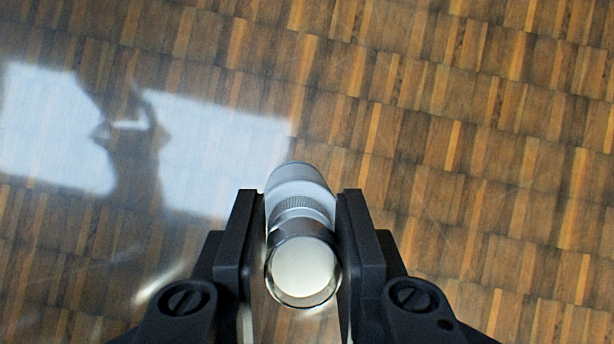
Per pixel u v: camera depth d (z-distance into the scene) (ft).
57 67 1.195
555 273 1.232
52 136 1.189
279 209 0.393
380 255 0.269
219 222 1.199
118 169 1.193
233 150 1.207
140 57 1.205
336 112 1.222
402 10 1.240
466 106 1.238
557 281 1.231
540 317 1.226
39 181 1.183
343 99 1.224
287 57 1.222
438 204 1.225
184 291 0.247
